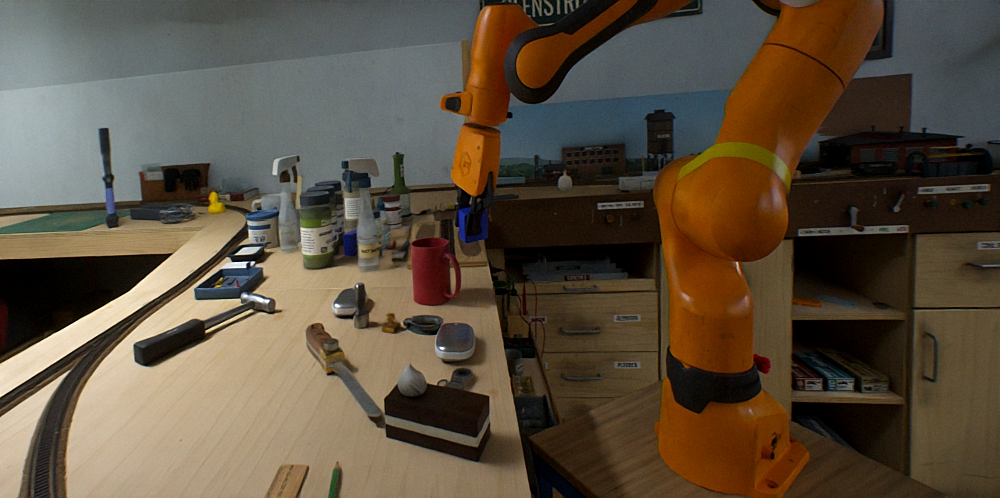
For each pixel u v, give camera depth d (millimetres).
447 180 2592
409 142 2607
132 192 2896
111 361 877
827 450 785
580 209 1917
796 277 2189
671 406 783
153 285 1292
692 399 739
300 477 550
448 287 1025
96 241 2099
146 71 2839
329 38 2650
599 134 2461
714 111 2367
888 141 1971
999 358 1748
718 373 719
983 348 1753
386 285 1154
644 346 1938
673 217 764
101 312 1124
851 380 1871
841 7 658
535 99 830
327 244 1323
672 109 2396
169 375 811
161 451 619
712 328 718
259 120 2730
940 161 1899
